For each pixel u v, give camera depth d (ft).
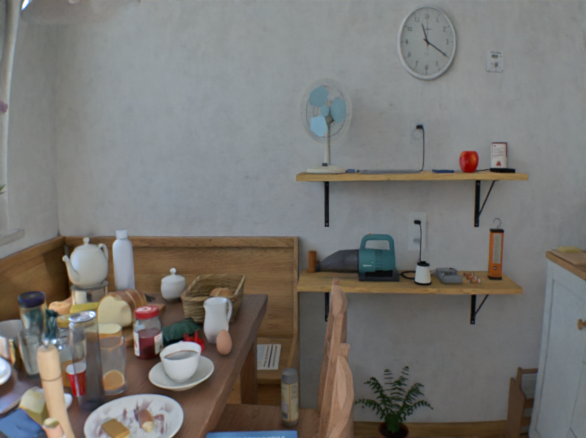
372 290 6.087
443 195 6.759
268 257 6.957
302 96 6.226
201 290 5.203
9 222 5.865
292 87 6.748
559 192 6.603
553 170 6.573
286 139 6.849
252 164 6.937
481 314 6.927
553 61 6.369
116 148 7.082
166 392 3.235
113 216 7.221
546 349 5.668
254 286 6.989
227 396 3.484
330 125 6.295
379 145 6.747
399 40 6.408
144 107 6.967
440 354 7.056
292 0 6.597
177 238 6.984
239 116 6.865
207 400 3.130
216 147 6.951
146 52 6.861
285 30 6.657
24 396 2.664
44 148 6.835
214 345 4.028
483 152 6.636
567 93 6.406
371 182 6.822
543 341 5.763
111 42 6.885
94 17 3.830
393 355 7.120
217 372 3.531
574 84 6.373
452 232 6.814
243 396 5.302
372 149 6.762
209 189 7.040
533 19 6.321
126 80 6.939
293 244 6.847
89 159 7.141
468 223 6.778
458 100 6.576
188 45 6.798
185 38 6.789
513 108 6.520
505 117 6.547
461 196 6.739
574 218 6.626
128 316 4.230
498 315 6.908
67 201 7.259
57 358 2.444
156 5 6.762
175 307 5.039
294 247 6.812
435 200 6.777
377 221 6.886
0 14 5.267
